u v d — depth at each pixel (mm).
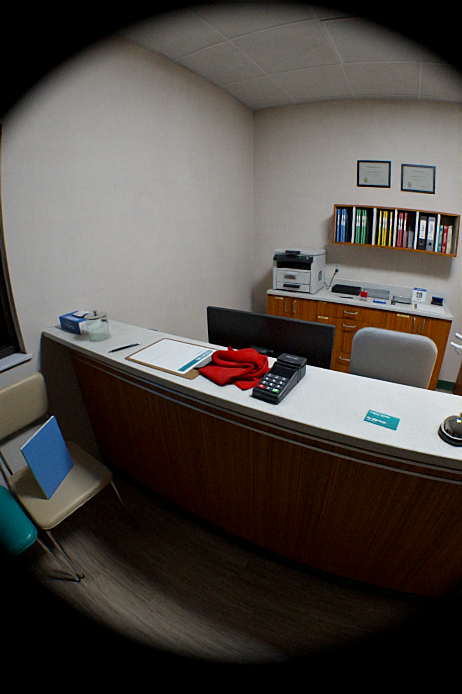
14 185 978
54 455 1032
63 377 1426
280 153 2686
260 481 1013
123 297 1745
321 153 2506
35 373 1196
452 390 2597
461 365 2459
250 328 1126
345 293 2626
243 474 1044
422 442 573
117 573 1044
